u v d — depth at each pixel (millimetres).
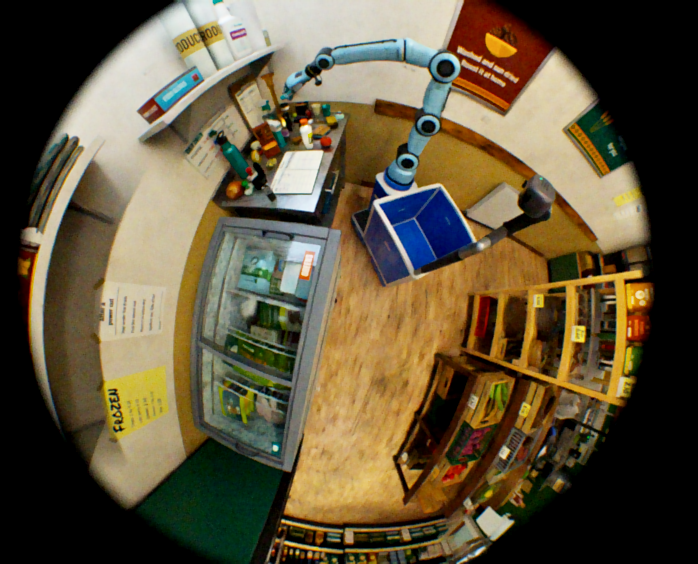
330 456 1099
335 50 220
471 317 1307
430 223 1108
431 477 519
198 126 339
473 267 1392
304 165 642
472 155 753
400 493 884
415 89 481
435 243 1155
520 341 775
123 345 231
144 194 263
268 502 284
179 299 510
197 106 280
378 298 1387
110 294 201
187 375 529
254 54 220
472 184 1016
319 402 1240
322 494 940
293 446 444
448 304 1346
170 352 445
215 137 438
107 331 181
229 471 387
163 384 372
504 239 1430
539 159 427
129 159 167
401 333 1327
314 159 647
